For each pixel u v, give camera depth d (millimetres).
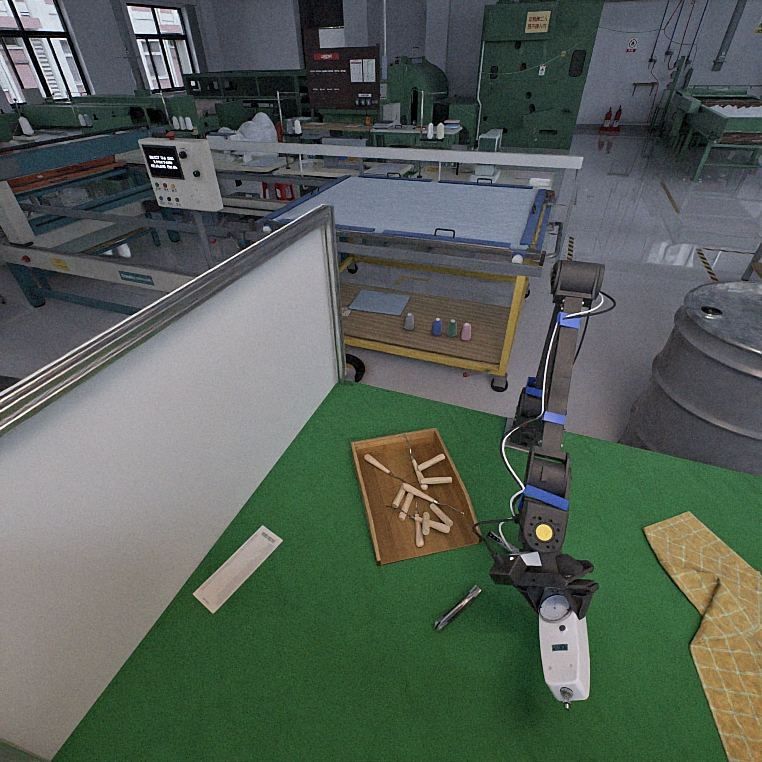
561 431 744
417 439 1211
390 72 8686
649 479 1121
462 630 840
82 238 4300
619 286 3664
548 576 664
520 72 8170
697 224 4868
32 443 562
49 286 3747
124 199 3860
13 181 3418
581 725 718
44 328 3319
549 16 7404
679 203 5521
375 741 708
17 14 8193
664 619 848
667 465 1157
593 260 4121
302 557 970
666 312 3291
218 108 8102
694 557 940
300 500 1094
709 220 4967
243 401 987
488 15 7704
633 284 3689
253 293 935
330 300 1278
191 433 845
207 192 2121
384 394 1424
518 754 691
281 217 2592
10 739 623
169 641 837
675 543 967
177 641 836
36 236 3482
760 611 847
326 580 926
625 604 872
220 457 951
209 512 957
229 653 817
